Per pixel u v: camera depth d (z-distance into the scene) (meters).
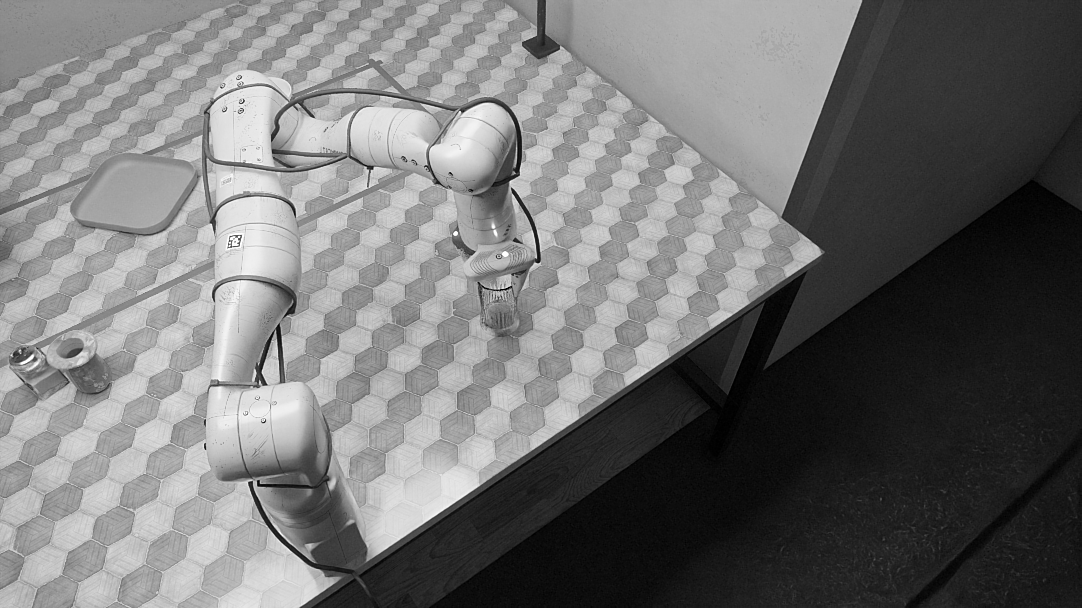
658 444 1.940
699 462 1.915
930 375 2.079
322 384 1.141
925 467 1.915
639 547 1.782
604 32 1.616
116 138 1.465
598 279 1.270
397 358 1.171
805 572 1.752
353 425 1.100
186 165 1.402
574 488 1.864
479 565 1.748
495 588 1.721
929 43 1.327
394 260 1.289
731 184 1.411
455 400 1.128
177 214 1.347
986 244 2.372
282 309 0.842
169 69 1.596
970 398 2.037
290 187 1.391
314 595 0.956
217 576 0.969
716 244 1.321
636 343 1.193
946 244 2.370
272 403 0.742
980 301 2.236
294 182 1.399
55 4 1.637
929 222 2.115
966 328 2.177
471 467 1.063
